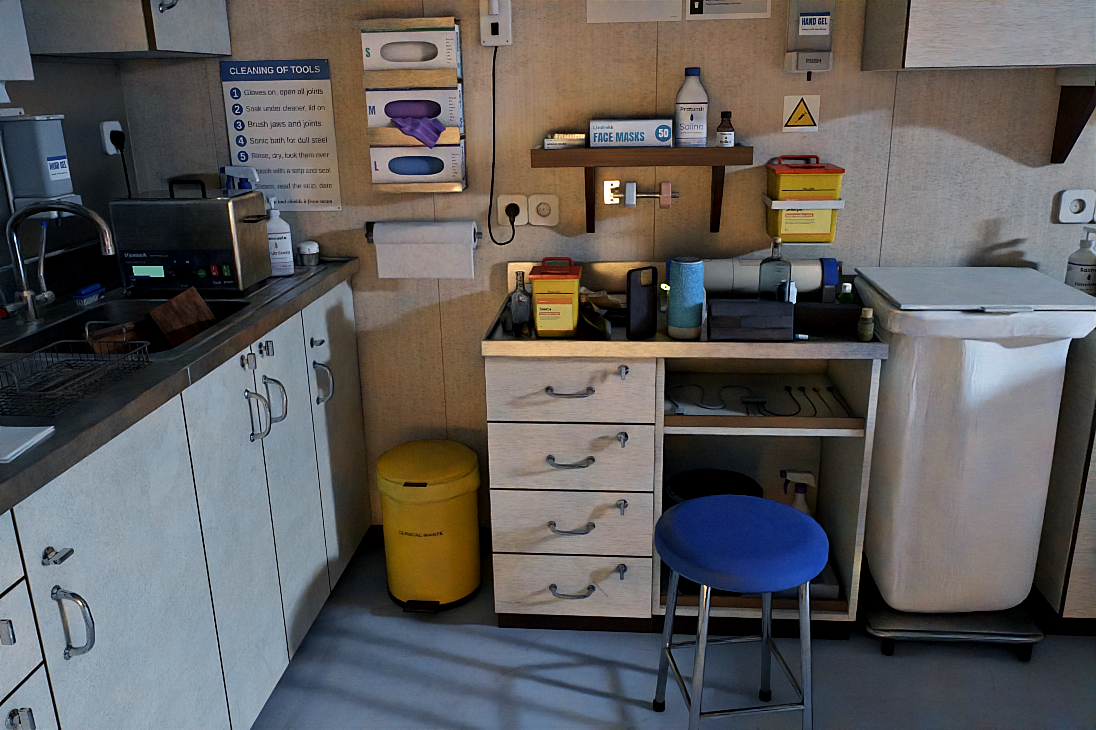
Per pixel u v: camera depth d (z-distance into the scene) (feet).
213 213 6.691
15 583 3.773
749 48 7.372
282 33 7.667
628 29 7.411
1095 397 6.712
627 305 6.573
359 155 7.923
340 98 7.788
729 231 7.835
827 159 7.581
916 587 7.297
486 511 8.872
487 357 6.749
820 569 5.497
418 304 8.289
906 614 7.413
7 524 3.705
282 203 8.106
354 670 7.159
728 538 5.633
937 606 7.289
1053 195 7.507
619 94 7.572
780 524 5.798
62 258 6.981
